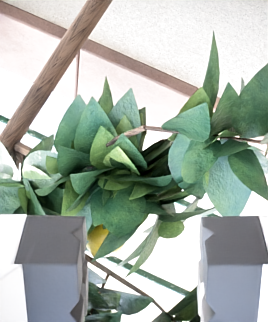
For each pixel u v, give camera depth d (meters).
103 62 1.501
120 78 1.527
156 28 1.551
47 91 1.084
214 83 0.799
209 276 0.112
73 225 0.121
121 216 0.815
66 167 0.853
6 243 0.116
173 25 1.558
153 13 1.564
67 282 0.112
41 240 0.117
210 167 0.734
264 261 0.111
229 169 0.785
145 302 0.916
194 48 1.542
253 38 1.565
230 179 0.787
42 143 0.991
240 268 0.111
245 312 0.114
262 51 1.555
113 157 0.824
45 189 0.836
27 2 1.546
